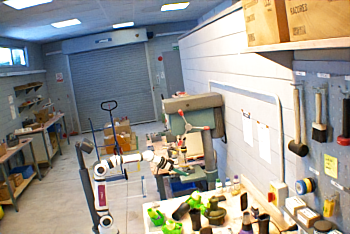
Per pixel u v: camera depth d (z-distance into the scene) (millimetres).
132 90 8848
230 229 1516
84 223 3425
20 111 5960
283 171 1371
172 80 9045
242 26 1608
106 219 1477
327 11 564
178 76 9054
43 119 6345
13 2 3268
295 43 715
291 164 1292
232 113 2091
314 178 1065
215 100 2200
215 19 2064
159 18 7561
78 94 8605
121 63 8657
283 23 801
